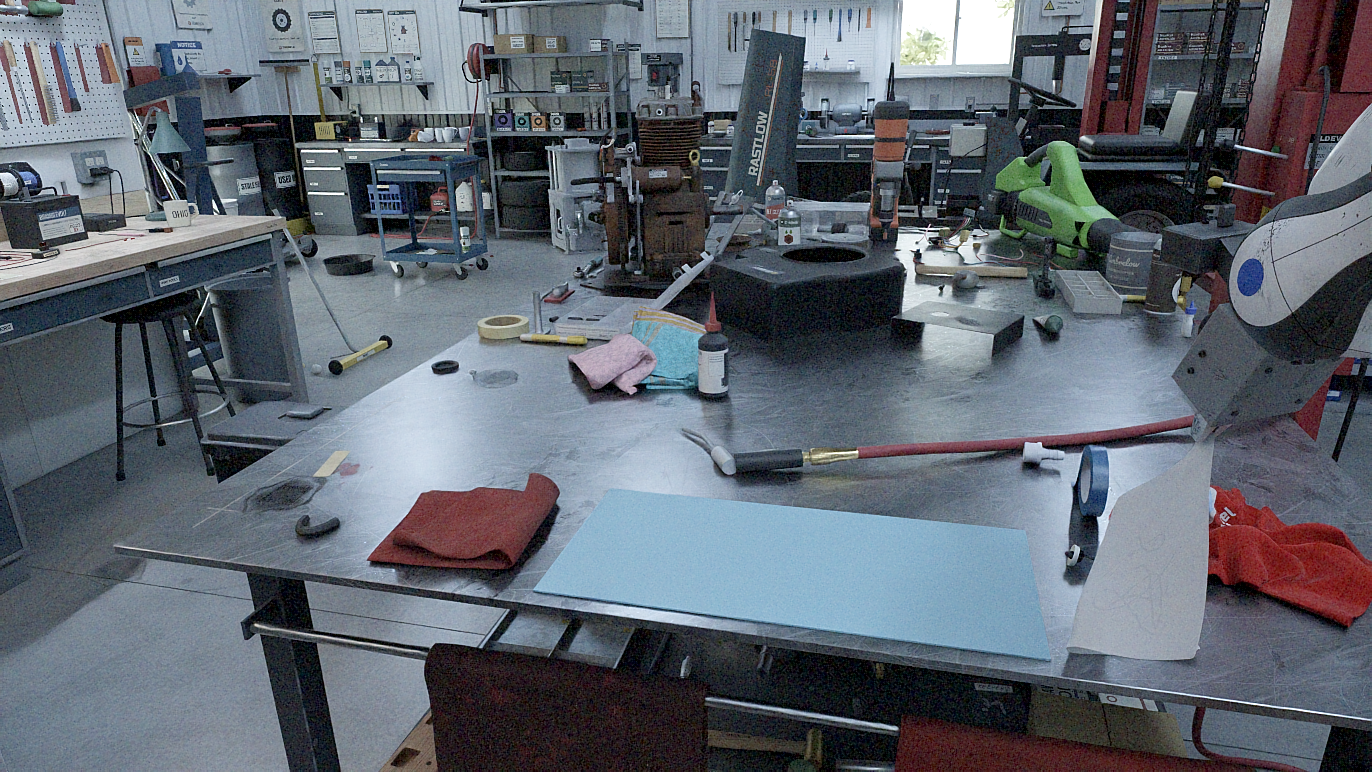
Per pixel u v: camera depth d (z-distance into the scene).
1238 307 0.561
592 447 1.345
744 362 1.717
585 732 1.042
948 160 6.742
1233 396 0.711
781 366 1.689
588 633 1.907
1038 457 1.244
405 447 1.359
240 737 2.046
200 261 3.240
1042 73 6.938
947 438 1.351
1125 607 0.828
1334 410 3.770
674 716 1.009
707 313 2.063
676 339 1.650
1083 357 1.705
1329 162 0.604
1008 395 1.519
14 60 3.128
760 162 4.322
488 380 1.643
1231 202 2.575
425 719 1.608
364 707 2.135
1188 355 0.752
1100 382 1.572
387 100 8.417
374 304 5.866
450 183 6.211
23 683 2.245
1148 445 1.312
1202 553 0.761
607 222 2.158
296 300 6.012
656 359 1.593
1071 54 6.529
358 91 8.452
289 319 3.722
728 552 1.041
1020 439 1.301
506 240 7.990
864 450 1.250
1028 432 1.367
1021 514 1.120
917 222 4.244
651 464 1.283
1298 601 0.914
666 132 2.172
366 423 1.455
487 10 7.890
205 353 3.513
